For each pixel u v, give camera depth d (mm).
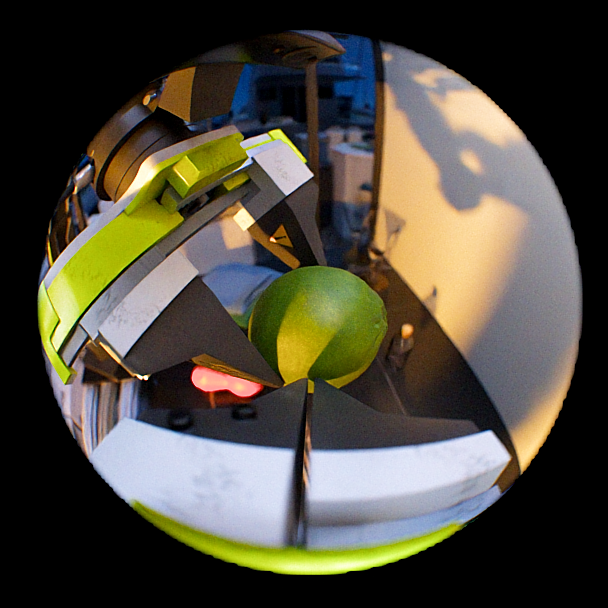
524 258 270
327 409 63
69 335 52
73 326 52
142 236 76
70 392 607
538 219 221
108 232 66
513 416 308
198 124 83
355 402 69
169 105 58
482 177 304
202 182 80
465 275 413
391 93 423
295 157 137
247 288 574
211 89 59
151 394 408
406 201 538
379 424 52
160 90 55
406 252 596
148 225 78
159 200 85
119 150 64
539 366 255
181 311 74
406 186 519
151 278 66
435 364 447
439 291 502
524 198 235
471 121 265
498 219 302
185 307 75
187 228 95
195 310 77
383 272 658
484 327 385
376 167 584
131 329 59
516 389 308
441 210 433
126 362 59
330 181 2080
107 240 65
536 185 198
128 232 72
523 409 284
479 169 303
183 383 431
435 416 370
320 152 4107
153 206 81
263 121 3476
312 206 141
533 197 215
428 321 528
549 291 229
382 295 593
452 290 459
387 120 489
